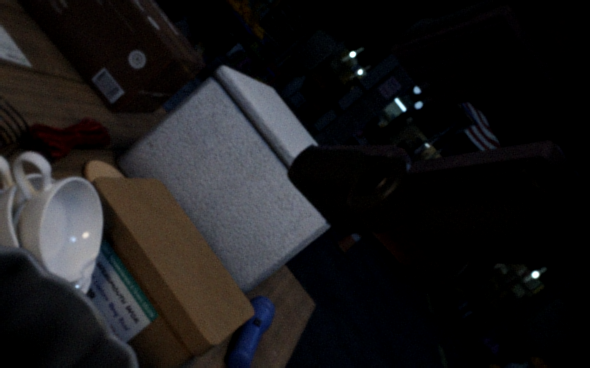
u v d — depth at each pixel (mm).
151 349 556
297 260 4568
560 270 12628
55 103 840
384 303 6431
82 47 988
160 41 973
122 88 989
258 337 794
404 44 169
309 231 829
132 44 978
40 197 449
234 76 842
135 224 573
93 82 993
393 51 174
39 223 437
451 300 12968
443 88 173
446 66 163
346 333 4353
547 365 8441
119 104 992
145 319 557
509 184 94
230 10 5688
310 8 12599
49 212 490
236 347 746
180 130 845
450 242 107
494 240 99
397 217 114
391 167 117
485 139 8570
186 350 549
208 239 851
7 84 761
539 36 142
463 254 119
